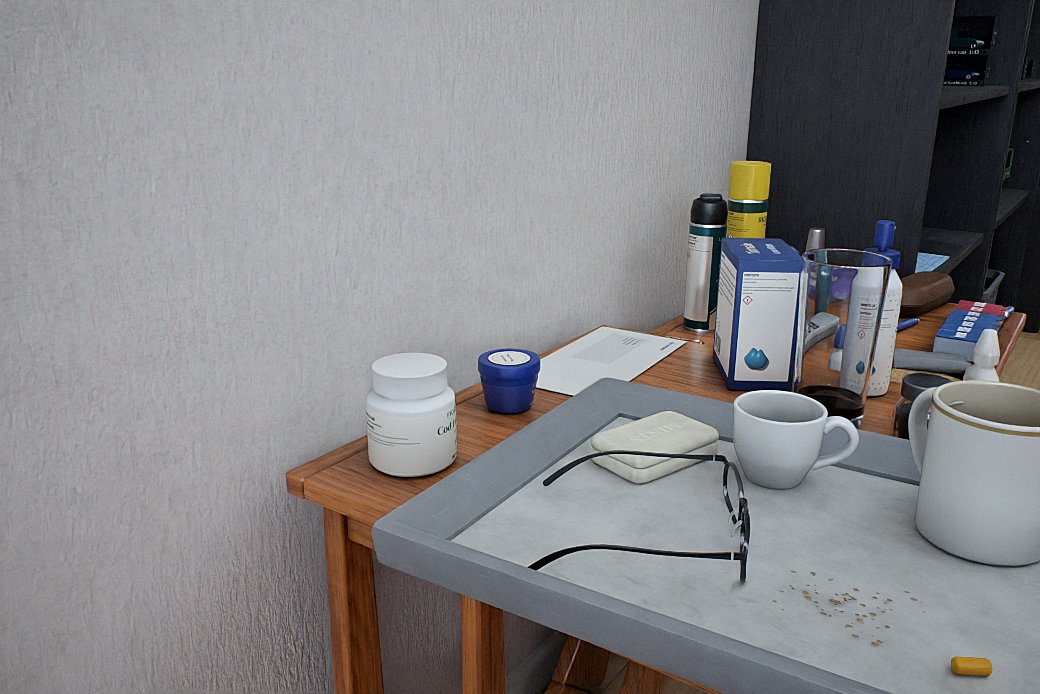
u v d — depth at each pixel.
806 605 0.522
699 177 1.318
